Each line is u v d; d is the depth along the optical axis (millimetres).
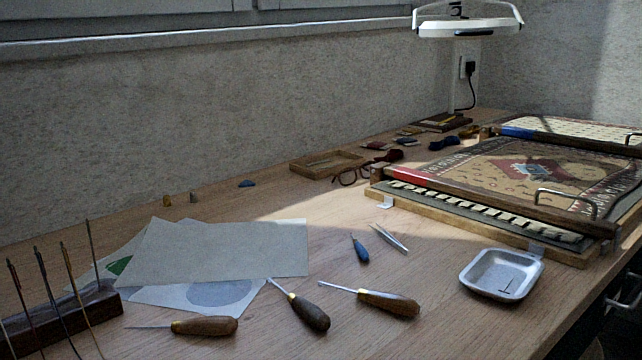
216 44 1026
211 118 1061
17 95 797
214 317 565
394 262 717
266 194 1015
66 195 889
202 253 769
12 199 829
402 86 1503
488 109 1738
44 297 670
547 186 903
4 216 827
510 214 797
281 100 1184
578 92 1553
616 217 779
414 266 703
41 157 845
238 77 1083
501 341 537
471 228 796
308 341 553
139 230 870
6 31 882
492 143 1205
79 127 876
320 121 1294
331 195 992
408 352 527
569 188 893
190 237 826
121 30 1020
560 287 633
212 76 1038
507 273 665
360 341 549
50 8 903
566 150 1124
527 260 674
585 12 1474
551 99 1625
